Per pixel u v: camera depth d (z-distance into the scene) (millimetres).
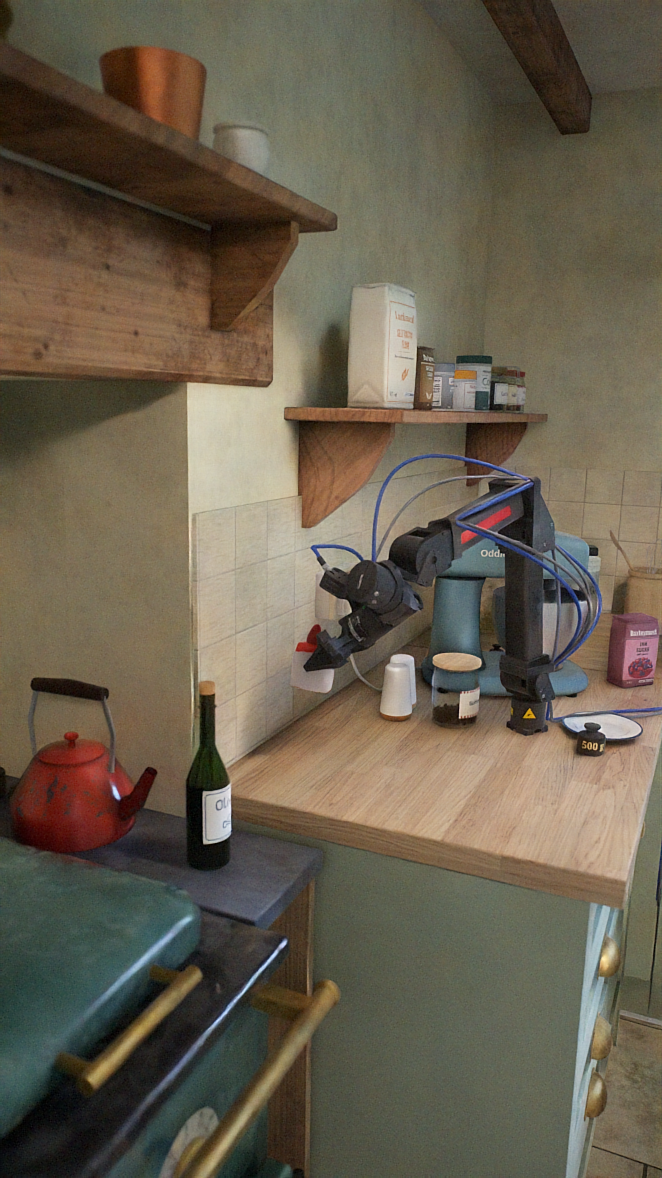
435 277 2087
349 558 1750
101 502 1282
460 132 2148
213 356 1204
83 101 714
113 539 1285
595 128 2324
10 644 1406
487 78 2220
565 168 2371
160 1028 870
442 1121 1239
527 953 1139
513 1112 1190
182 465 1214
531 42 1773
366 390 1423
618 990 1937
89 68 956
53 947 877
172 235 1091
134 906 957
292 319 1446
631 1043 2092
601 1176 1723
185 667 1274
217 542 1282
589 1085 1386
